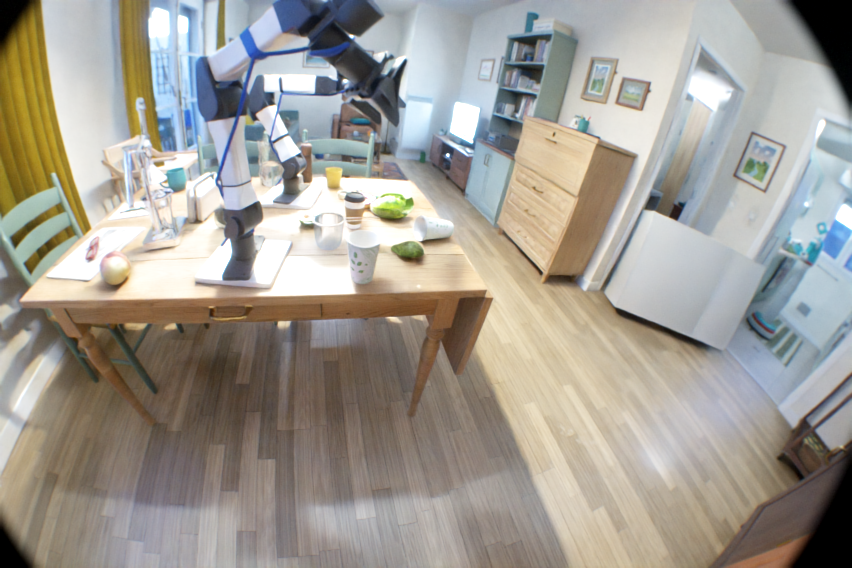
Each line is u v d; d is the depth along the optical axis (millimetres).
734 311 1621
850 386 797
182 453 896
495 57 3247
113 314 596
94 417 866
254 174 1406
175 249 715
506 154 2632
